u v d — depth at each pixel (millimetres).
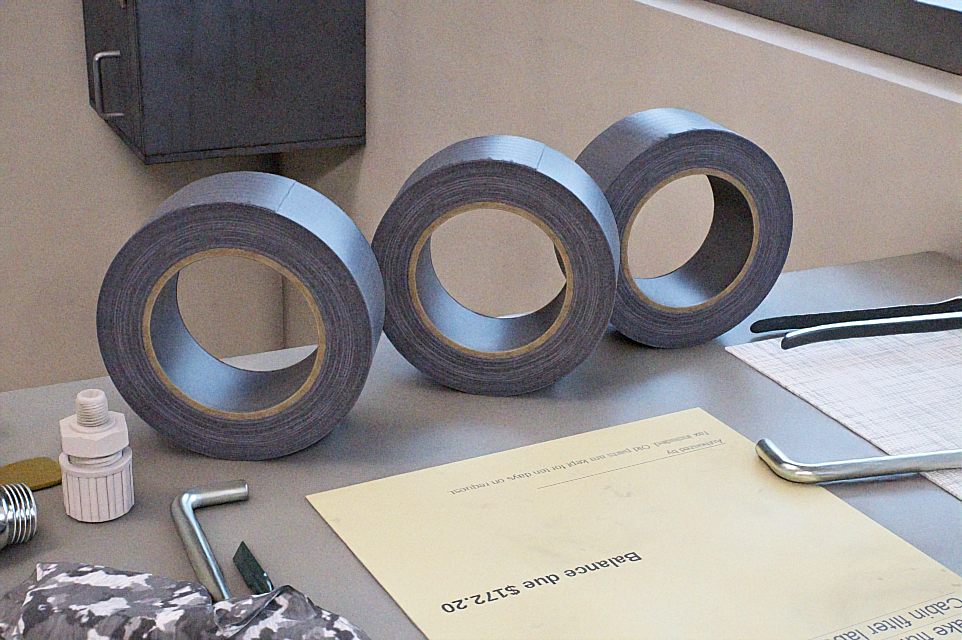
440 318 751
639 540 616
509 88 1548
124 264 642
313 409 663
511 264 1604
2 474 650
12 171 2145
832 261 1099
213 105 1848
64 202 2195
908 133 1005
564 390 758
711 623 559
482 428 714
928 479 677
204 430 671
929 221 998
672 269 1305
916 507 652
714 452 694
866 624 562
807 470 663
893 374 786
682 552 608
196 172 2269
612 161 774
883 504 654
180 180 2262
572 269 718
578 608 567
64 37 2110
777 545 615
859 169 1056
